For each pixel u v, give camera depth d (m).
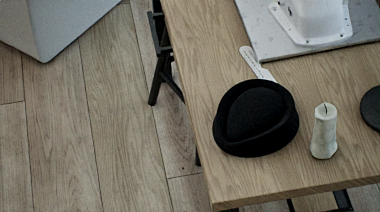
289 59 2.215
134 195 2.937
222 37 2.279
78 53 3.394
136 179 2.980
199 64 2.220
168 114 3.164
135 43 3.414
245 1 2.346
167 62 3.064
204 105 2.128
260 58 2.204
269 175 1.980
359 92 2.130
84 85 3.281
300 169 1.986
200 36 2.286
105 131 3.127
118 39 3.433
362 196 2.886
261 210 2.870
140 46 3.401
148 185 2.961
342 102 2.111
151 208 2.898
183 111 3.170
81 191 2.959
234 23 2.312
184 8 2.360
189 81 2.183
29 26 3.209
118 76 3.302
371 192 2.895
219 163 2.010
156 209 2.895
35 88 3.284
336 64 2.195
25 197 2.955
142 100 3.216
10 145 3.108
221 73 2.195
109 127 3.139
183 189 2.943
